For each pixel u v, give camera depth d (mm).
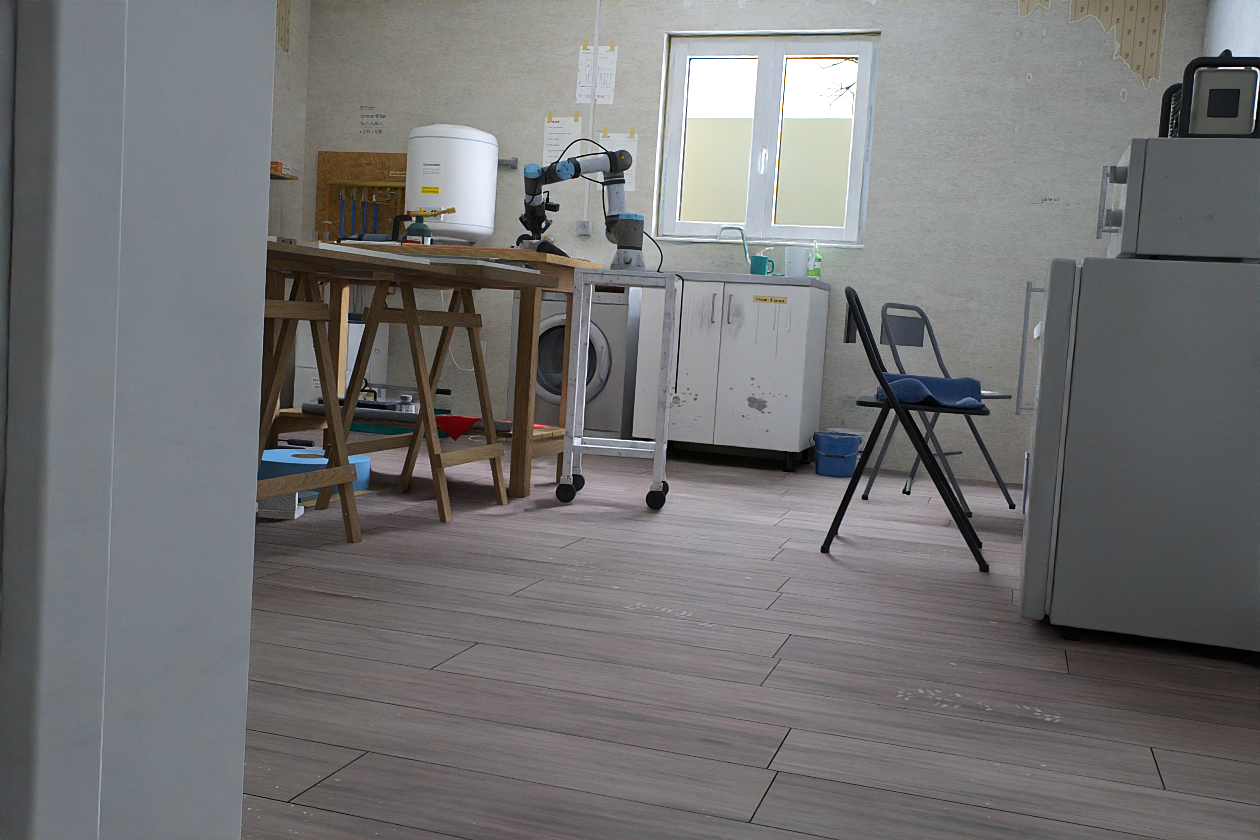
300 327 6413
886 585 3152
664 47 6267
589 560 3226
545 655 2286
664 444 4433
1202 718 2164
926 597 3036
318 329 3256
